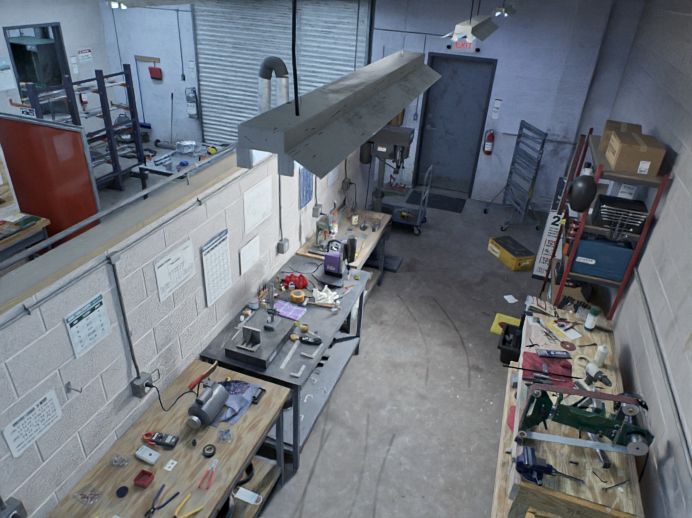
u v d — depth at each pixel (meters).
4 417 2.024
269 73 4.575
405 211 7.321
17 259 1.994
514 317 5.490
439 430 4.076
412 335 5.123
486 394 4.456
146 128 9.945
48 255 2.214
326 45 7.938
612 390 3.283
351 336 4.708
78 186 4.904
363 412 4.199
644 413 2.742
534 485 2.637
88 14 8.852
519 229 7.421
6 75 7.694
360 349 4.891
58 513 2.365
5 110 7.809
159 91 9.442
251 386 3.123
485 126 7.728
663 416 3.014
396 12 7.405
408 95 1.566
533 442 2.880
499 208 8.054
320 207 4.863
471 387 4.522
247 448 2.745
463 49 7.283
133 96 7.630
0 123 4.870
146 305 2.742
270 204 3.930
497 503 3.092
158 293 2.821
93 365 2.451
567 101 7.176
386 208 6.891
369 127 1.229
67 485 2.458
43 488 2.310
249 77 8.629
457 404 4.334
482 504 3.522
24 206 5.321
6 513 2.071
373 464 3.762
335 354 4.477
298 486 3.568
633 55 6.485
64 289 2.152
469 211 7.887
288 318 3.774
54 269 2.120
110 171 8.172
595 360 3.474
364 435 3.992
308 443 3.895
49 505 2.370
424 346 4.983
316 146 1.020
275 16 7.989
